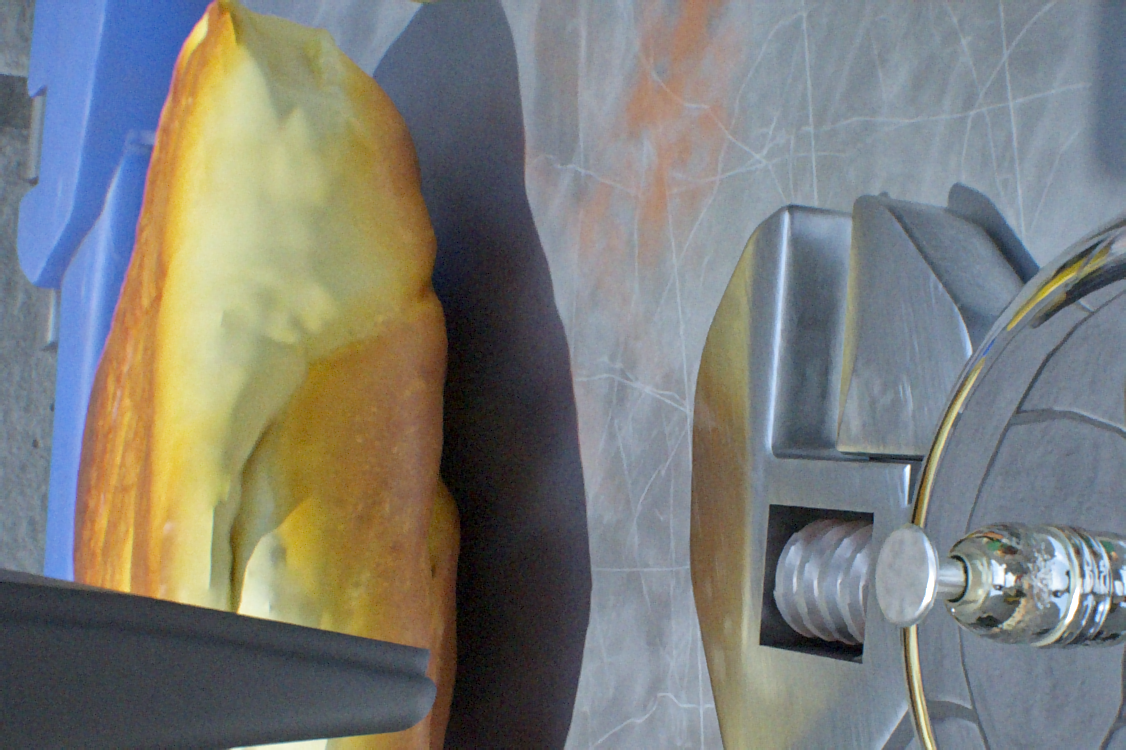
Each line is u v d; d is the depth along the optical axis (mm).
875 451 229
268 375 297
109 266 479
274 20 350
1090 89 224
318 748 289
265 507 290
